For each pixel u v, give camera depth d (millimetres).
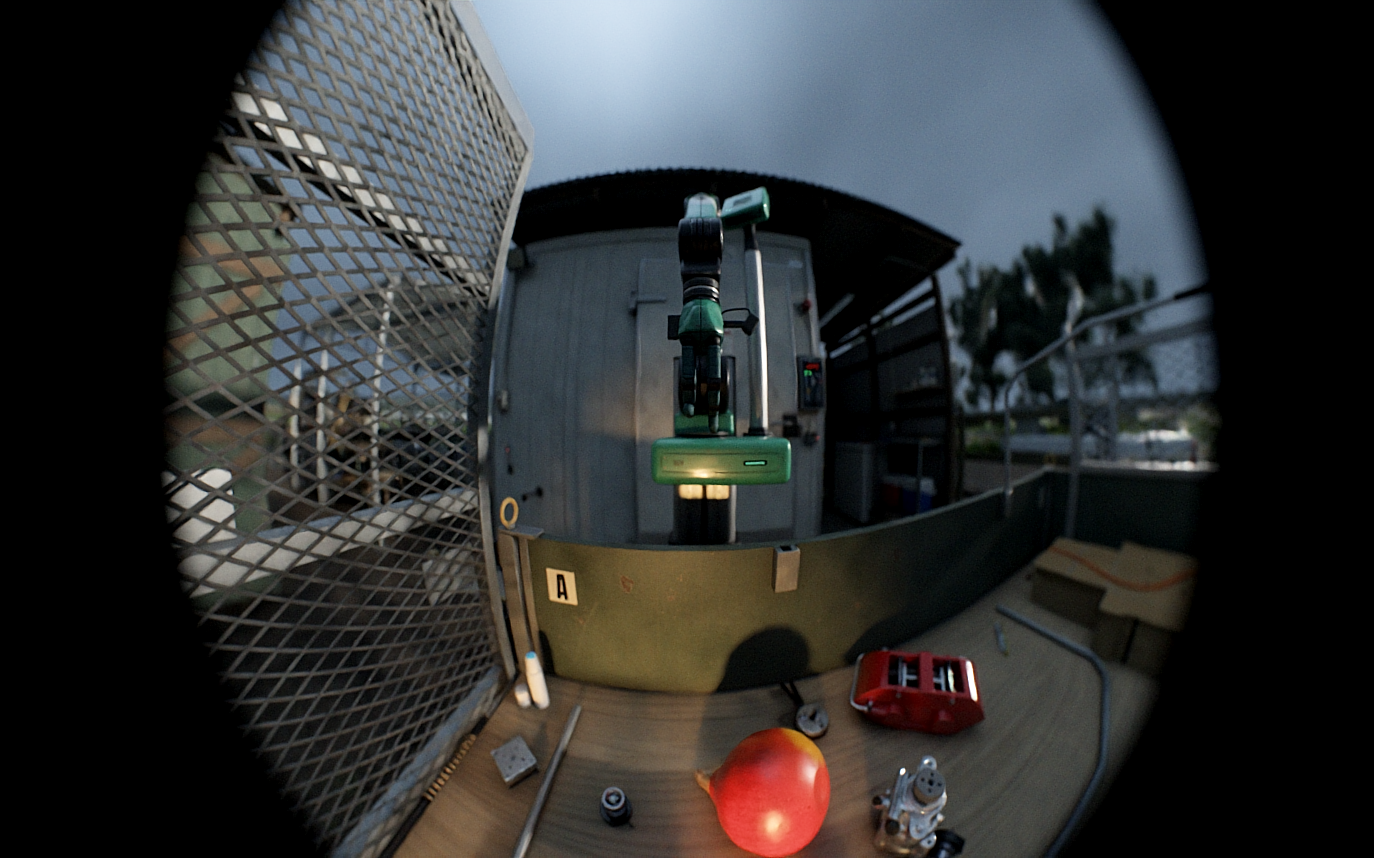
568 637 428
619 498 1719
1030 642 212
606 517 1710
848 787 183
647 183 1574
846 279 2541
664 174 1544
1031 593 327
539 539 440
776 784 155
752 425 704
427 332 3303
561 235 2044
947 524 453
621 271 1814
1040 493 462
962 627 386
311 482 1597
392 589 177
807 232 1883
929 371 2030
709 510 704
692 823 175
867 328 3189
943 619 437
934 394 2092
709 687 426
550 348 1772
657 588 440
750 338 719
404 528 219
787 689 390
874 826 112
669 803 204
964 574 445
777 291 1728
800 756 180
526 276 1804
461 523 2314
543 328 1780
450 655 752
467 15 142
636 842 143
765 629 437
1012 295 18985
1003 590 412
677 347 1694
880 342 3021
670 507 1633
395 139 136
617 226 2018
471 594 1261
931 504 1902
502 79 293
